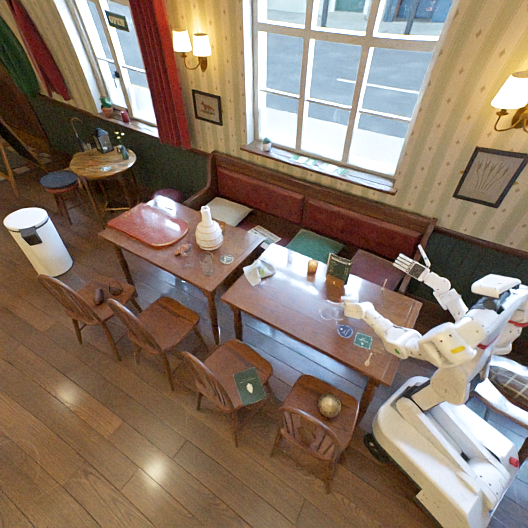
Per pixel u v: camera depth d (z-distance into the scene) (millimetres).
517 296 1456
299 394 2086
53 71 3804
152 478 2181
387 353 1951
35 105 4552
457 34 1915
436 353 1422
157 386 2595
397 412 2246
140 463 2238
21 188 4494
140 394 2553
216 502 2093
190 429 2378
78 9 3417
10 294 3240
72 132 4468
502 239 2374
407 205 2580
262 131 3059
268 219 3353
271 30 2494
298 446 1891
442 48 1968
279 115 2878
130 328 2299
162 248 2578
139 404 2501
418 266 1925
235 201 3460
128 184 4448
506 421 2454
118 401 2518
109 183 4613
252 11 2496
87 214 4122
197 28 2677
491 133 2066
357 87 2398
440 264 2723
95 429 2386
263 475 2187
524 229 2274
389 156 2586
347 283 2329
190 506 2082
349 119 2551
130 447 2304
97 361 2745
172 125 3140
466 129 2112
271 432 2364
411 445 1960
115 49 3414
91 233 3871
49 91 3967
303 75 2549
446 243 2595
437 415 2067
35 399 2543
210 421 2414
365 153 2670
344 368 2701
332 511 2068
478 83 1973
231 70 2718
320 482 2164
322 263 2467
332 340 2008
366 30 2193
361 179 2635
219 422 2409
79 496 2139
